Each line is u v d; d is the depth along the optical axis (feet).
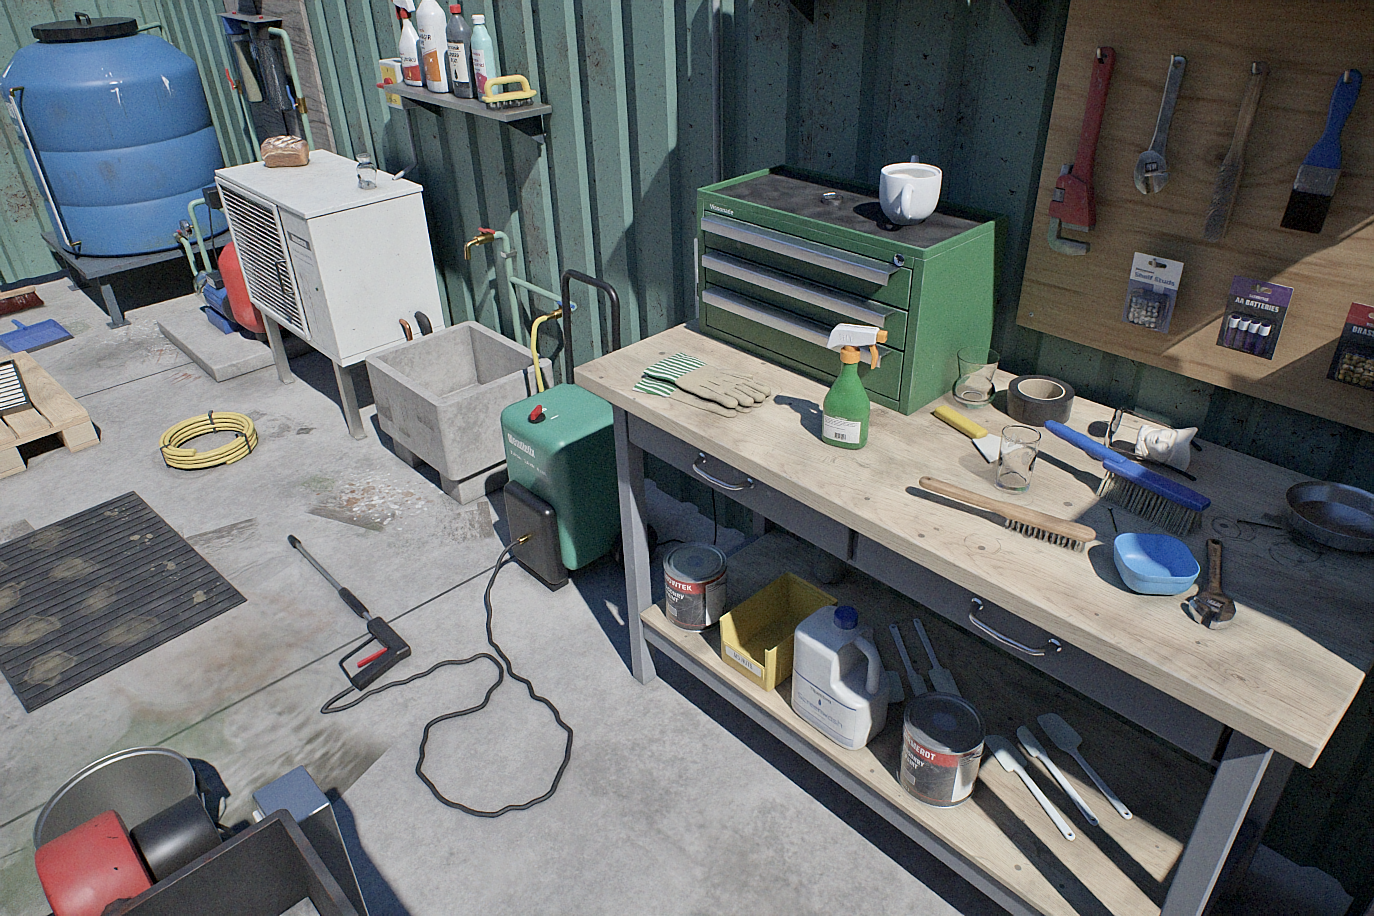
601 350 9.927
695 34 7.185
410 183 10.793
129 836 3.533
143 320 14.992
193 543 9.754
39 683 8.037
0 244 15.819
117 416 12.218
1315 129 4.420
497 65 9.345
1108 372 5.777
